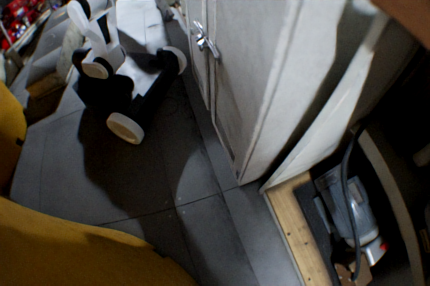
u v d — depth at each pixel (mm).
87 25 527
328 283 444
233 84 435
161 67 904
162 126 934
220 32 406
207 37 539
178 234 656
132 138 839
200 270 577
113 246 364
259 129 383
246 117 398
